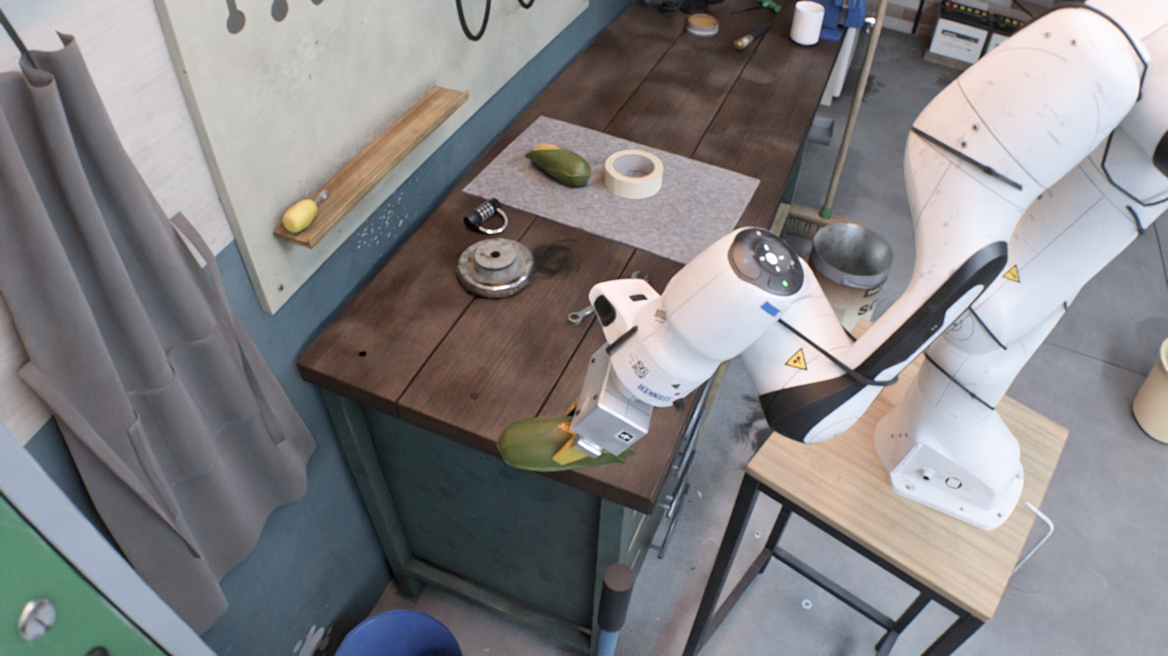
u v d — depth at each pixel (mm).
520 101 1694
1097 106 471
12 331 701
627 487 1023
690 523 1970
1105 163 618
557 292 1275
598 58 1841
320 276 1204
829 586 1711
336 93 1059
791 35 1935
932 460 966
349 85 1080
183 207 884
